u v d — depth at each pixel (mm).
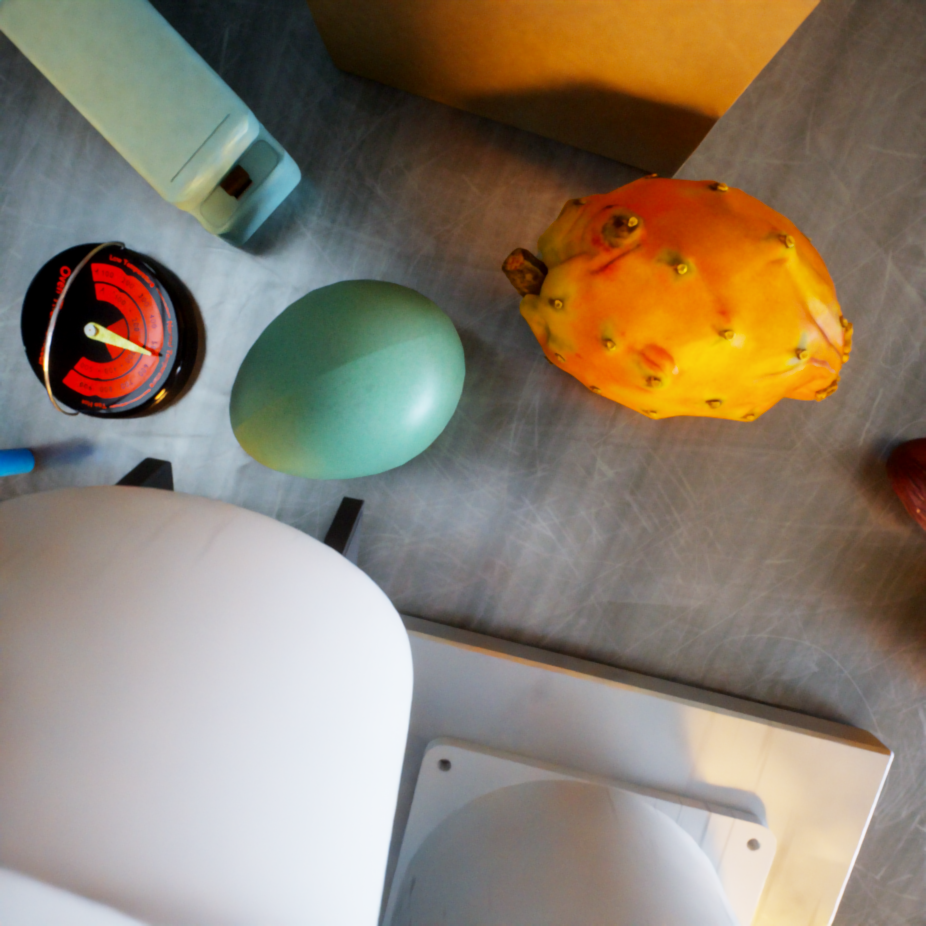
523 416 202
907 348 192
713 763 198
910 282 189
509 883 158
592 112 166
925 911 216
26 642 51
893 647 204
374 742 64
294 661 61
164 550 64
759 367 145
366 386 145
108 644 53
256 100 194
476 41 155
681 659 209
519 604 210
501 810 187
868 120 184
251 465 210
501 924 146
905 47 181
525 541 207
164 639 55
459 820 193
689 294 137
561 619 210
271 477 210
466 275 197
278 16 191
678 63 135
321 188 197
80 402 201
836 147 186
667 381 149
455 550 209
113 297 196
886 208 187
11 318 208
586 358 155
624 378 153
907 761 209
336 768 57
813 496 200
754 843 198
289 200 198
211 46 193
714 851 196
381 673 71
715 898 169
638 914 146
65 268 196
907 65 182
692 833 196
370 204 196
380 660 72
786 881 201
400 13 153
